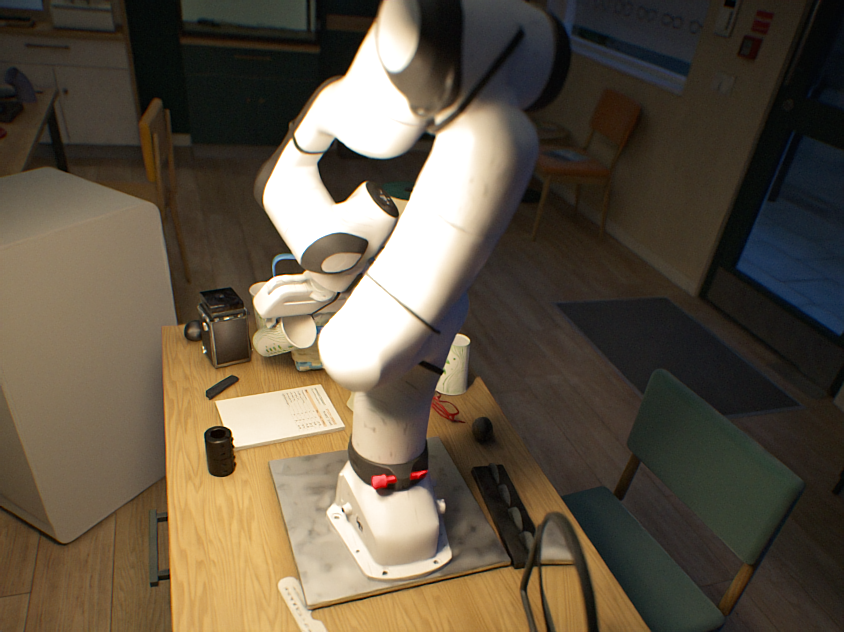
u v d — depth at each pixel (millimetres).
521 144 645
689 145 3666
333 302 1195
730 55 3329
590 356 3097
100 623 1710
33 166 4247
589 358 3082
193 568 951
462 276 747
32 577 1798
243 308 1324
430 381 908
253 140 4742
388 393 907
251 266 3455
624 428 2664
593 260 4035
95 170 4314
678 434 1375
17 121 2499
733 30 3294
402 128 779
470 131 643
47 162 4332
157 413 2006
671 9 3892
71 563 1849
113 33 4093
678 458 1387
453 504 1098
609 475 2417
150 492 2097
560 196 4961
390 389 909
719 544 2194
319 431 1219
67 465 1776
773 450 2655
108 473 1920
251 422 1217
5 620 1687
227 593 924
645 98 3963
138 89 4409
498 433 1287
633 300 3630
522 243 4128
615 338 3256
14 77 2685
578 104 4625
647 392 1437
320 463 1142
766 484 1197
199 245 3587
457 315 883
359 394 924
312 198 954
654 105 3896
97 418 1807
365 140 796
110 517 1997
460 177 662
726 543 1310
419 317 765
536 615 952
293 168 950
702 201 3621
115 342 1764
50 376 1626
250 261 3501
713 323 3521
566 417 2681
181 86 4698
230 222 3884
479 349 3036
